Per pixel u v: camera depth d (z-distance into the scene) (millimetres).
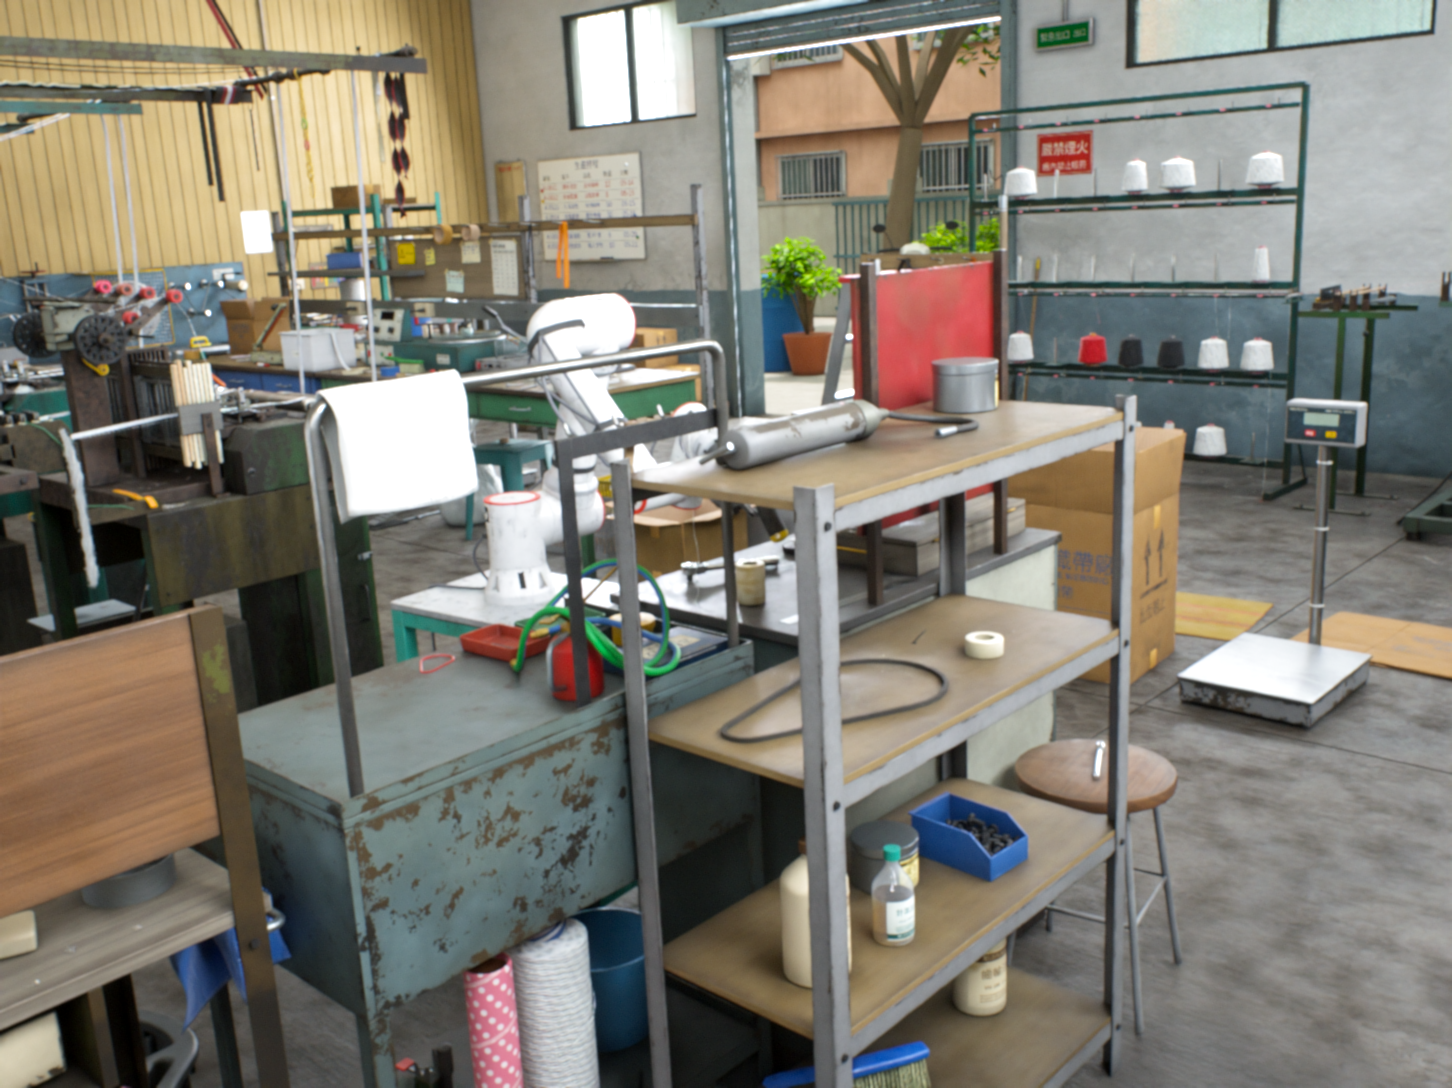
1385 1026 2497
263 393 3993
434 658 2144
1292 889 2993
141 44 3110
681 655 2018
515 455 6403
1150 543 4276
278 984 2816
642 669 1842
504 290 6956
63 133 8969
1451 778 3501
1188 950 2775
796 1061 2427
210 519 3516
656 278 10369
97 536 4039
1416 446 6949
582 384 2564
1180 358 6895
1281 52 6993
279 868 1716
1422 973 2657
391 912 1643
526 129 11013
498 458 6438
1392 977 2648
